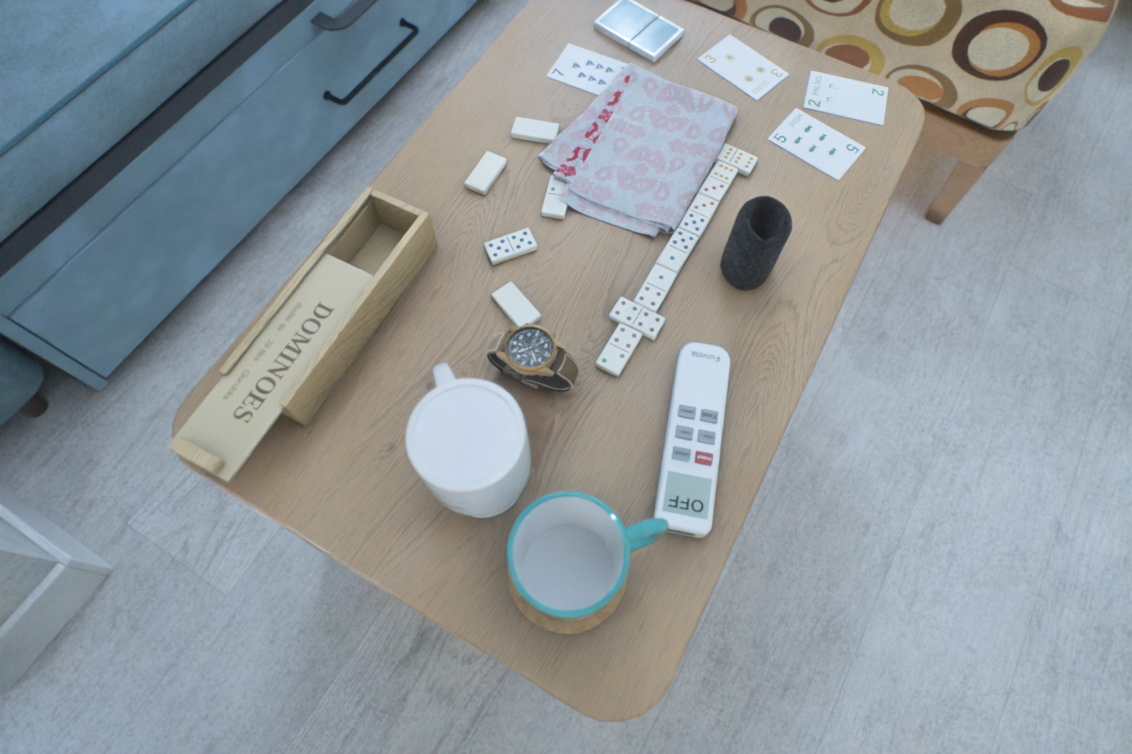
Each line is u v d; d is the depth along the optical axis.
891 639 0.918
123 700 0.867
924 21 0.917
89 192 0.816
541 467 0.573
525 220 0.677
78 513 0.963
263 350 0.562
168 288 0.994
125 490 0.977
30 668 0.880
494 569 0.538
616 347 0.612
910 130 0.736
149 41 0.785
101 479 0.983
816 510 0.987
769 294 0.648
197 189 0.952
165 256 0.961
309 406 0.572
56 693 0.869
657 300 0.633
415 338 0.620
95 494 0.974
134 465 0.993
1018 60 0.892
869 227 0.682
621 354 0.609
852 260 0.666
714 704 0.881
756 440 0.587
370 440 0.580
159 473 0.989
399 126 1.268
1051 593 0.947
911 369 1.084
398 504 0.558
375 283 0.586
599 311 0.636
